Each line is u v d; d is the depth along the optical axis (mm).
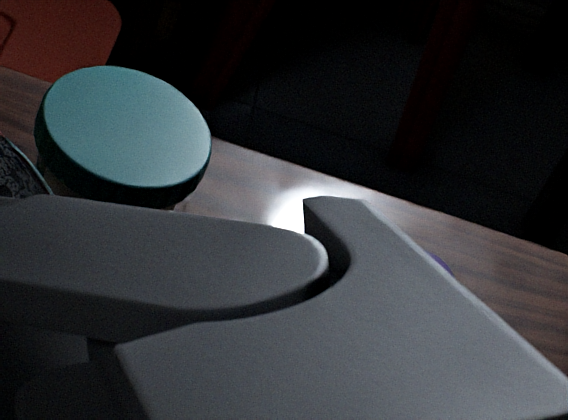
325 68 1933
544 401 80
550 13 2025
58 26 1026
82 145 534
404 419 79
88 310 97
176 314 94
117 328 96
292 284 96
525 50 2086
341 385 83
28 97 598
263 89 1864
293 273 97
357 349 87
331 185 622
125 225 107
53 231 107
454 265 613
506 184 1893
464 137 1930
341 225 105
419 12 2028
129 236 105
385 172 1832
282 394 83
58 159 531
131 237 105
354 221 105
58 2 1042
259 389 83
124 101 557
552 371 83
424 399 81
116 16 1059
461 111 1966
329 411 80
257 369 86
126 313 95
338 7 2034
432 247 616
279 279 97
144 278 98
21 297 99
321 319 91
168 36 1640
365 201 108
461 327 89
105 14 1055
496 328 88
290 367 85
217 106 1813
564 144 1990
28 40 1004
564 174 1761
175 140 552
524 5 2103
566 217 1804
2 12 1014
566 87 2082
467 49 2066
